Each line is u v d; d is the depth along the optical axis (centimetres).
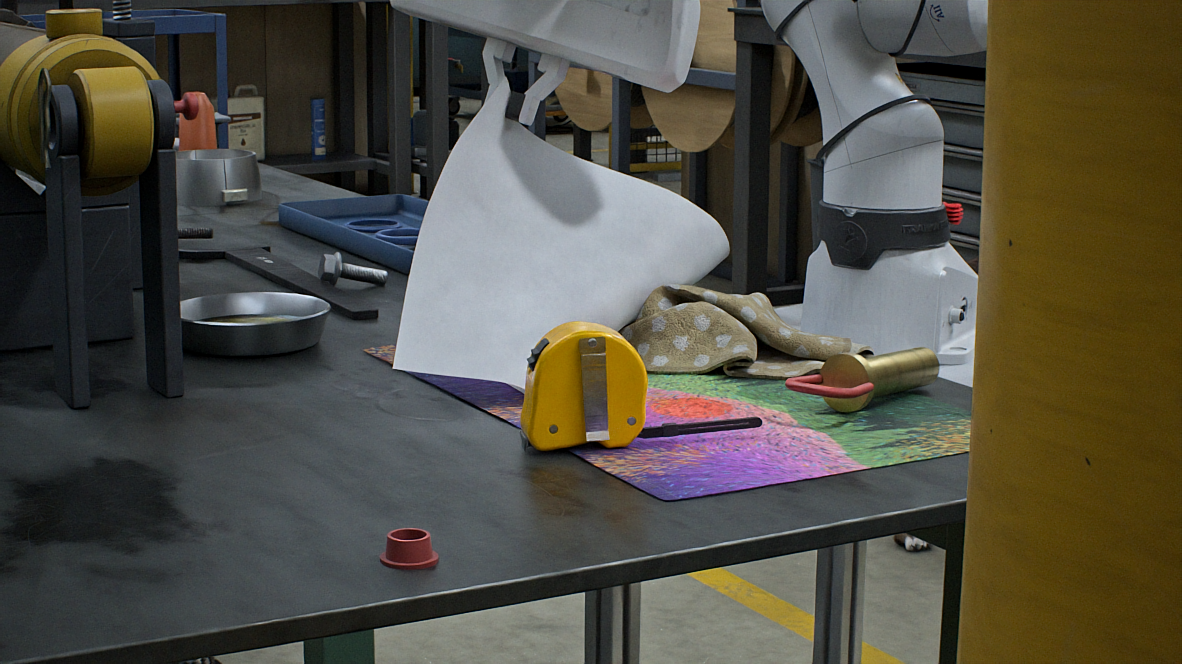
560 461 102.1
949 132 414.9
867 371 109.9
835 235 177.2
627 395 103.0
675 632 307.8
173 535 89.3
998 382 51.6
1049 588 49.9
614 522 91.8
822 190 472.4
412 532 86.7
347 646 201.6
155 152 112.0
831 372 111.2
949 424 109.1
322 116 740.6
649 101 540.8
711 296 123.8
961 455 103.4
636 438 106.3
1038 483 49.9
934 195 176.5
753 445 104.7
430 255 118.0
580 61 121.7
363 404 113.9
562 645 302.1
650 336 122.7
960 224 415.1
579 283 120.3
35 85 112.2
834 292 178.5
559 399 102.4
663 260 126.4
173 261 113.5
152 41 146.0
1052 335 48.9
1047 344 49.1
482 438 106.6
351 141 773.2
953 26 167.6
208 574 84.0
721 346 121.6
